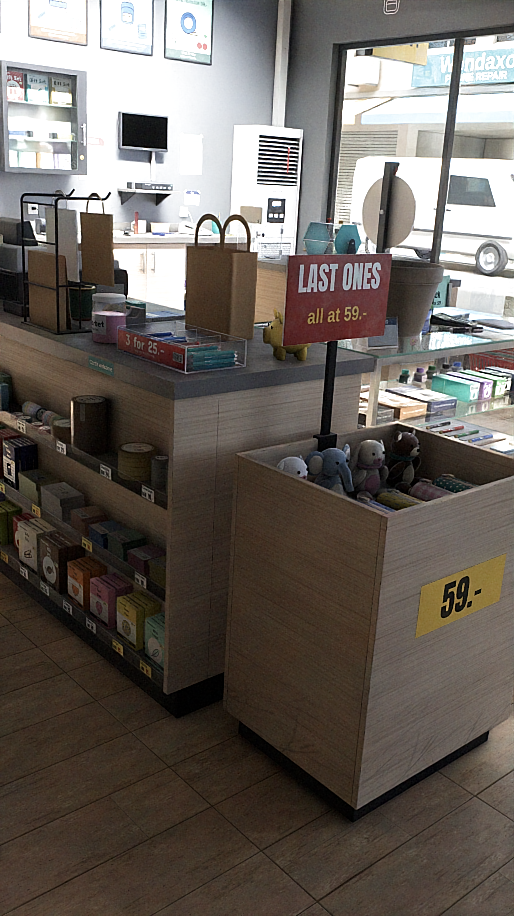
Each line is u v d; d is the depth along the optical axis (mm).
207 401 1980
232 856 1785
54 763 2036
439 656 1883
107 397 2363
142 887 1695
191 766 2050
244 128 6957
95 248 2379
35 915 1618
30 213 6132
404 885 1734
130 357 2126
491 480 2086
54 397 2604
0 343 2835
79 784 1970
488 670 2045
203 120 6864
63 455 2620
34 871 1719
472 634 1950
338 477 2036
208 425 2001
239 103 7040
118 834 1827
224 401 2013
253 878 1731
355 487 2110
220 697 2313
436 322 2900
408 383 3073
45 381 2632
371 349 4344
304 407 2191
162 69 6512
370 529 1665
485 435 3132
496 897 1717
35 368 2669
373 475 2103
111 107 6329
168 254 6410
